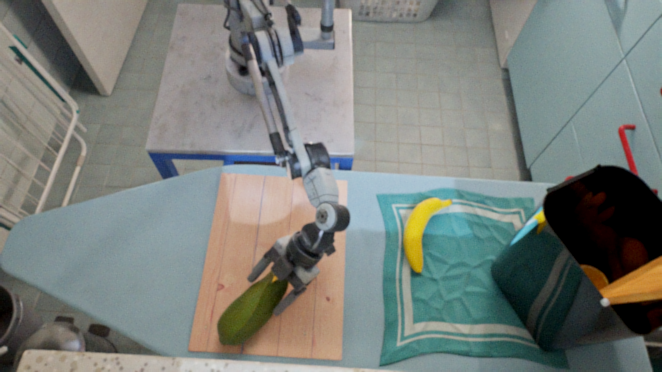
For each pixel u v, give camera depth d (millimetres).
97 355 330
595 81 1394
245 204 851
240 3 819
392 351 733
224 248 808
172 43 1090
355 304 769
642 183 638
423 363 728
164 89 1022
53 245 805
